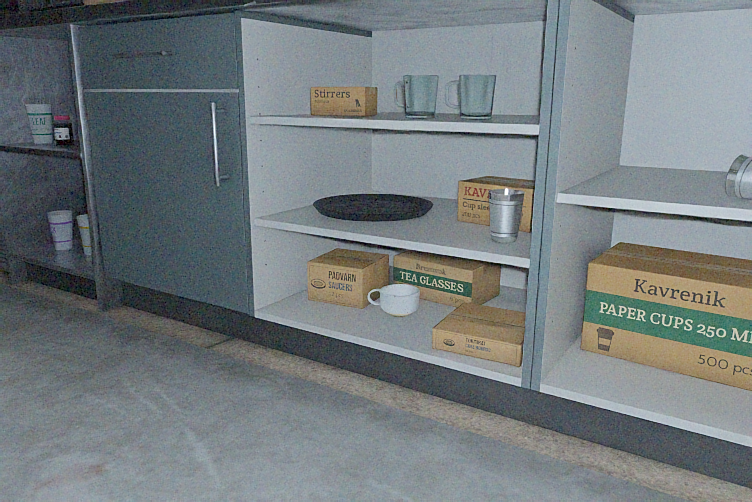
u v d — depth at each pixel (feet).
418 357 4.331
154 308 6.217
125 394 4.549
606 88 4.294
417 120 4.077
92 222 6.067
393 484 3.511
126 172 5.691
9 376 4.830
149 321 6.042
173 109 5.170
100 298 6.266
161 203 5.510
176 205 5.405
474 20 5.173
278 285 5.365
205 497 3.389
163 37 5.056
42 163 7.322
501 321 4.464
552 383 3.863
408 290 5.163
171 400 4.463
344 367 4.990
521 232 4.502
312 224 4.746
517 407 4.208
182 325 5.942
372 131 6.300
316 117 4.542
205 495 3.406
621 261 4.245
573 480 3.555
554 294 3.856
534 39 5.233
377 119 4.216
